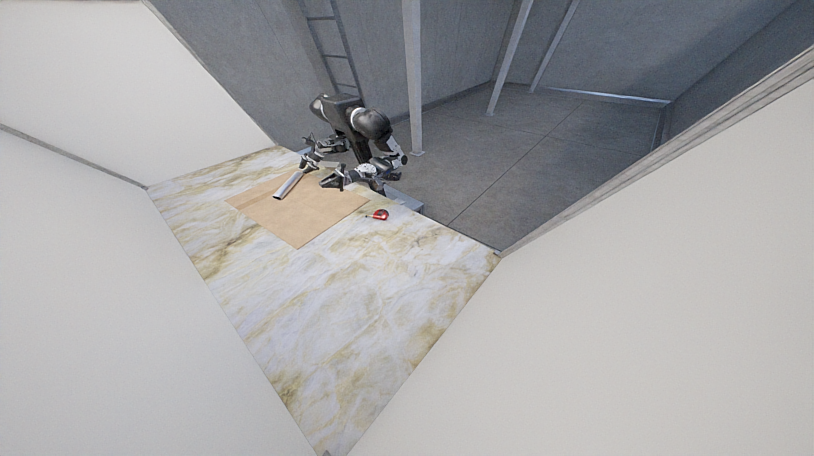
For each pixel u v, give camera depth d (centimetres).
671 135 243.5
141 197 84.0
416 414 23.9
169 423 26.9
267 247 68.6
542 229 40.5
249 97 175.2
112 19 64.0
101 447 21.7
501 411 12.9
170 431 26.3
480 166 232.2
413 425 22.2
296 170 102.5
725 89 214.6
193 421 28.7
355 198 85.7
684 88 325.0
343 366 44.8
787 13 225.7
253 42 155.7
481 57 388.7
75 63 64.4
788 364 5.4
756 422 5.2
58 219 45.5
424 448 16.9
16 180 47.9
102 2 61.2
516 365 15.3
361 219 77.2
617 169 222.2
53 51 60.9
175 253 63.4
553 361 12.5
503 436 11.3
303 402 40.7
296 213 79.8
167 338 37.2
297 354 46.6
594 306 13.3
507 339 19.6
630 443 6.8
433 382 27.6
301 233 72.3
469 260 63.4
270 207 82.7
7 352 23.4
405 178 218.1
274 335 49.5
